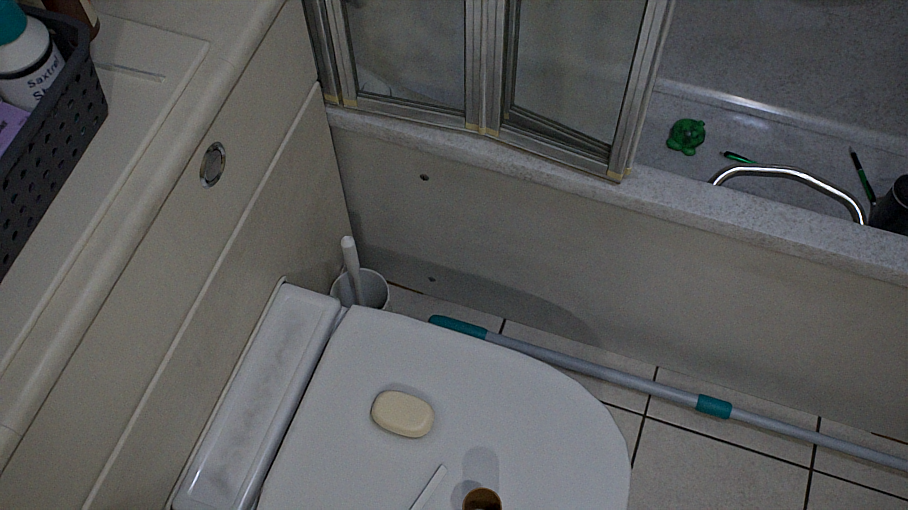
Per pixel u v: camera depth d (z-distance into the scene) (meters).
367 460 1.156
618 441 1.167
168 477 1.140
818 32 1.657
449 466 1.151
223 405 1.222
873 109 1.746
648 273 1.417
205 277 1.075
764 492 1.567
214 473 1.179
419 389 1.203
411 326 1.251
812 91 1.763
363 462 1.155
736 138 1.787
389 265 1.712
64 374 0.844
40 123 0.769
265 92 1.087
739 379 1.616
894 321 1.299
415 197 1.465
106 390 0.927
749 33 1.710
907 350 1.351
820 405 1.595
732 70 1.789
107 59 0.935
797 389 1.573
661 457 1.600
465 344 1.236
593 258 1.436
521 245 1.479
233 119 1.027
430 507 1.126
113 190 0.856
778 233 1.210
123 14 0.981
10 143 0.752
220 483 1.172
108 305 0.884
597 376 1.651
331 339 1.244
